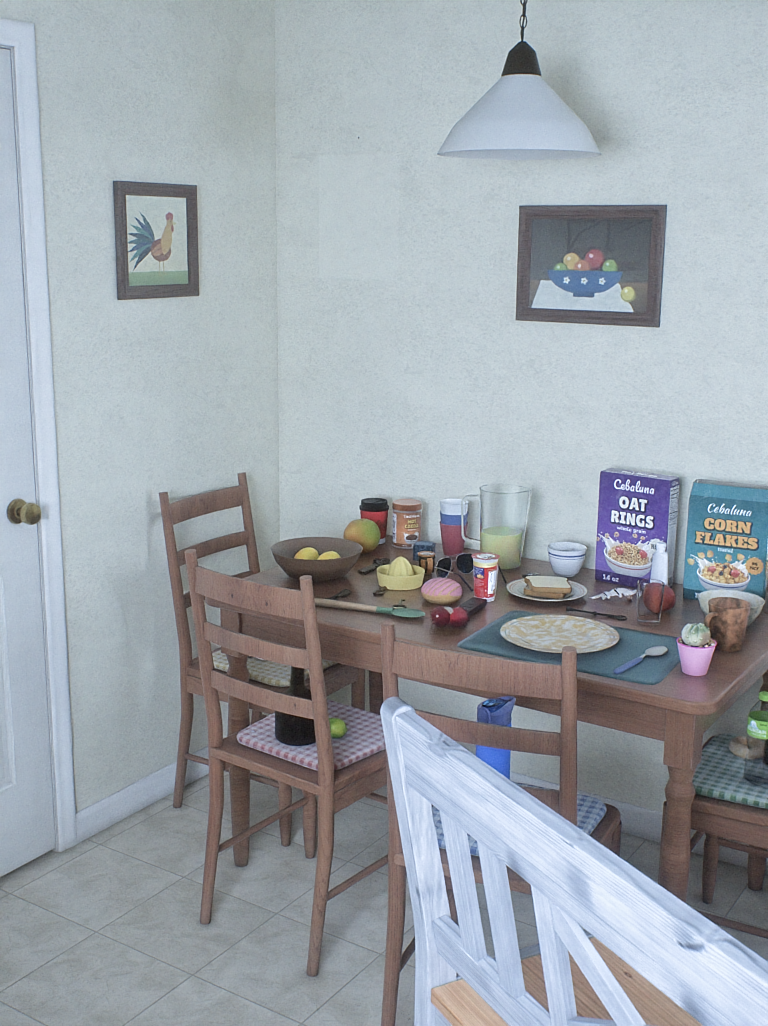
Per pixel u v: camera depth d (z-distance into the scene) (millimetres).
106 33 3007
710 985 1205
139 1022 2542
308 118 3526
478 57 3196
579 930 1457
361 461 3649
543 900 1495
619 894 1315
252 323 3627
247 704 3073
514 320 3280
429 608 2891
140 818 3429
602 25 2997
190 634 3579
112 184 3089
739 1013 1174
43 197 2911
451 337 3398
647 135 2986
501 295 3288
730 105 2864
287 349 3725
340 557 3136
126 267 3142
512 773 3550
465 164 3275
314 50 3472
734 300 2943
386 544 3487
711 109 2890
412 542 3440
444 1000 1845
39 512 2948
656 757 3288
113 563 3273
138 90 3121
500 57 3162
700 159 2926
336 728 2823
